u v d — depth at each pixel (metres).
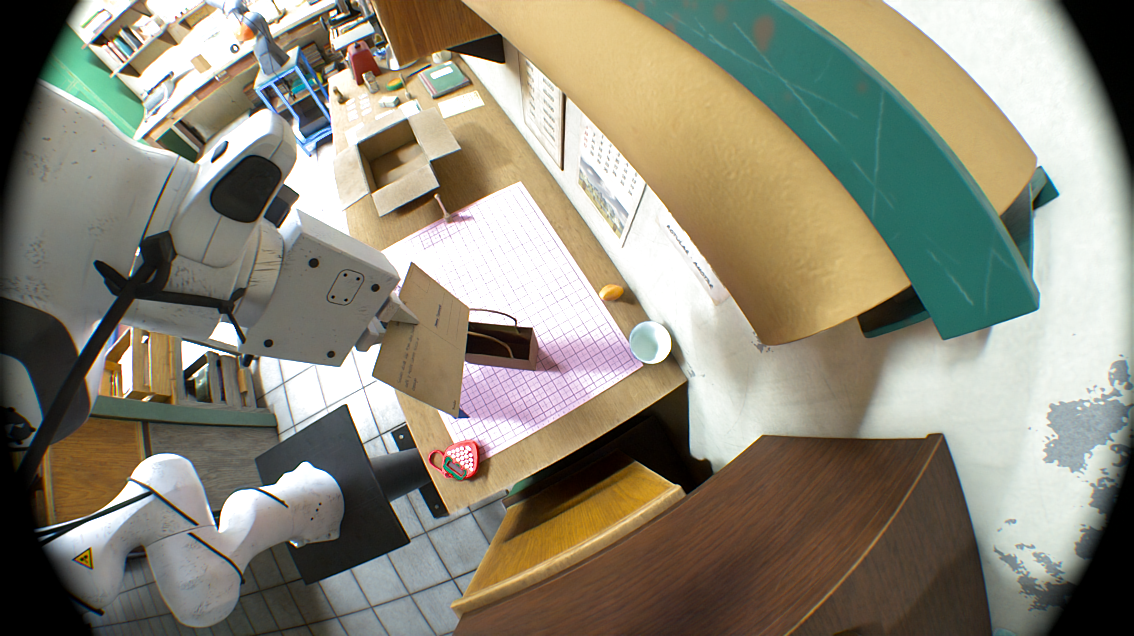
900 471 0.183
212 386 1.074
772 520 0.259
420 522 1.284
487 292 0.722
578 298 0.726
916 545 0.136
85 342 0.050
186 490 0.218
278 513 0.351
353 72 0.950
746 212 0.101
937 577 0.122
